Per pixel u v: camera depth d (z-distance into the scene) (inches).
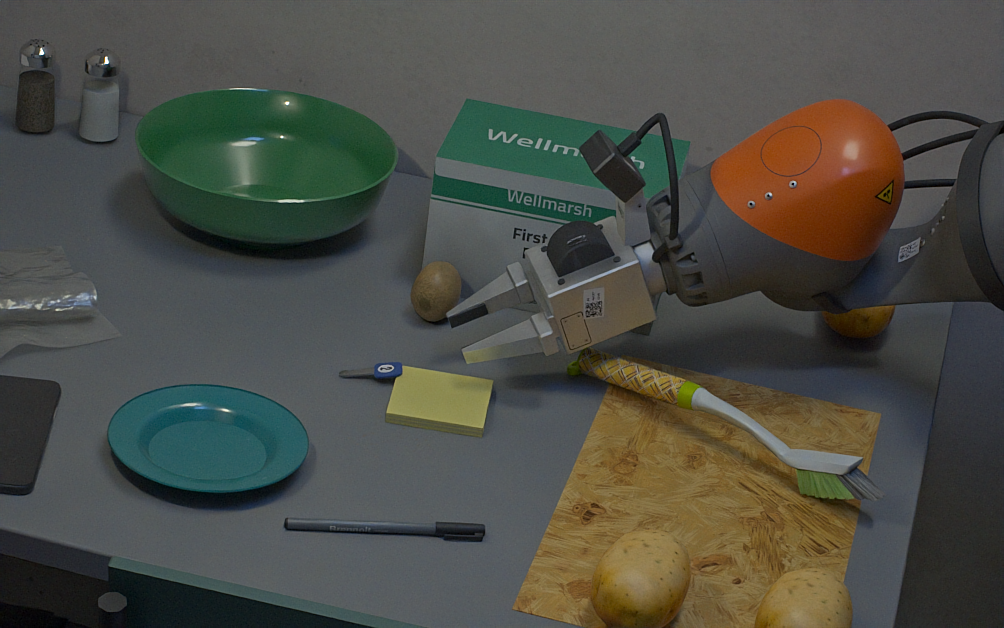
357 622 63.58
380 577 68.82
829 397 81.01
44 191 86.73
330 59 90.67
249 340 79.42
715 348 82.95
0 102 92.68
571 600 68.98
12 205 85.49
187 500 70.92
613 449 76.36
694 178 77.91
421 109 90.71
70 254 82.92
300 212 82.17
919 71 85.68
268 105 89.44
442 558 70.03
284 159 89.32
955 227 75.98
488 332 81.91
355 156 88.61
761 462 76.80
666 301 85.46
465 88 89.93
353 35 90.04
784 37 86.28
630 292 77.38
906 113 86.46
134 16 91.74
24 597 105.00
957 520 93.01
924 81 85.80
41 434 72.30
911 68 85.70
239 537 69.63
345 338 80.33
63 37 92.81
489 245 82.69
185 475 71.69
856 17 85.36
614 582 66.70
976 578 93.91
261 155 89.32
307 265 84.40
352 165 88.59
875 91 86.37
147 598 64.80
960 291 77.10
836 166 76.33
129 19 91.85
